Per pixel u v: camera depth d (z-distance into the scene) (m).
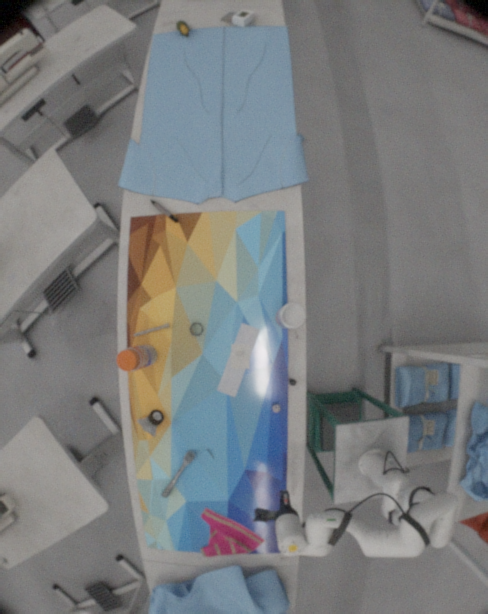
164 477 1.297
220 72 1.337
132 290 1.314
